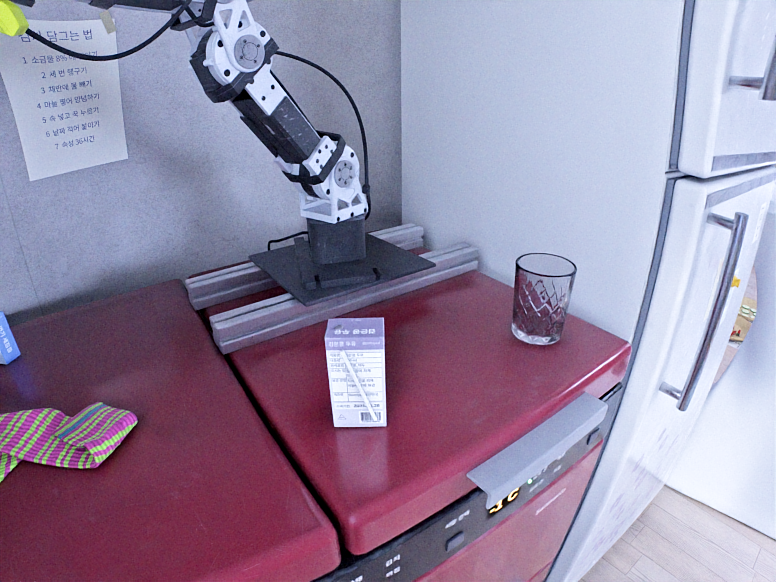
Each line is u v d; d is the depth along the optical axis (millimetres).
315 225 644
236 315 565
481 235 891
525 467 400
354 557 364
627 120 565
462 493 409
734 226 502
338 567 353
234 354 552
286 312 583
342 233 660
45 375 480
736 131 527
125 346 556
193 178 826
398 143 1081
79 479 336
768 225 984
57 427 389
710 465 1309
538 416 447
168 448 390
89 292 769
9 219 626
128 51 354
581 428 447
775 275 1069
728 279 527
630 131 566
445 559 456
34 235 664
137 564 268
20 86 567
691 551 1127
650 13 475
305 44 851
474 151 841
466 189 890
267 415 458
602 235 659
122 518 306
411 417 442
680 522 1237
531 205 764
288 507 337
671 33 463
